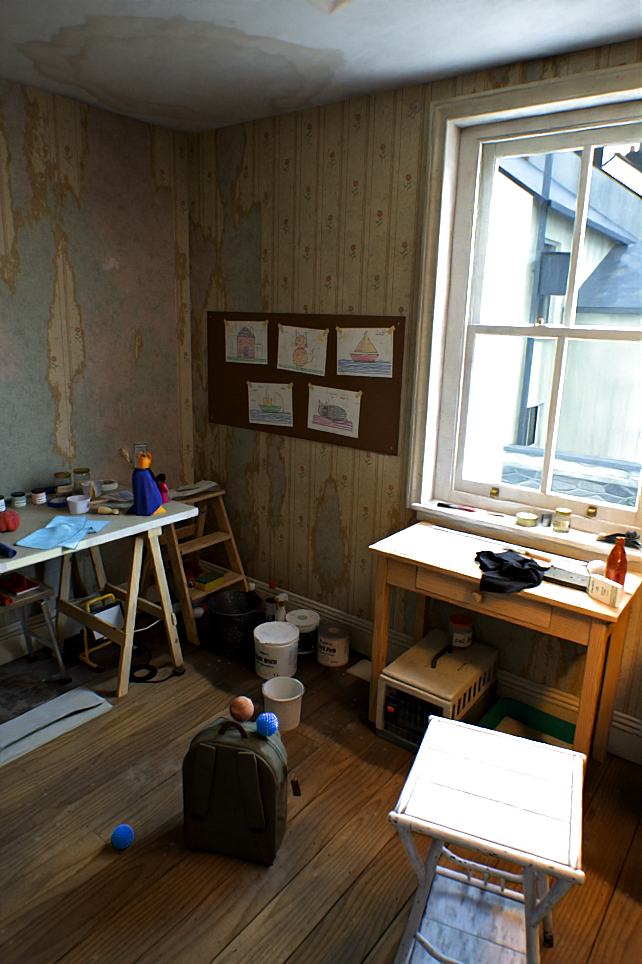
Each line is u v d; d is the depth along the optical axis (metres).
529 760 1.532
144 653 3.106
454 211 2.591
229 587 3.689
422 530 2.655
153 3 1.887
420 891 1.438
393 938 1.702
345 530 3.111
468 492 2.807
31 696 2.727
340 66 2.331
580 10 1.846
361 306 2.827
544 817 1.354
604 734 2.389
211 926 1.720
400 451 2.837
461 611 2.790
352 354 2.894
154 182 3.187
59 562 3.129
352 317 2.859
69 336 2.967
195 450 3.692
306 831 2.055
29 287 2.776
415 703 2.735
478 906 1.647
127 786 2.226
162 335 3.390
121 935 1.685
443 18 1.930
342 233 2.820
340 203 2.798
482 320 2.687
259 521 3.470
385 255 2.708
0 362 2.732
